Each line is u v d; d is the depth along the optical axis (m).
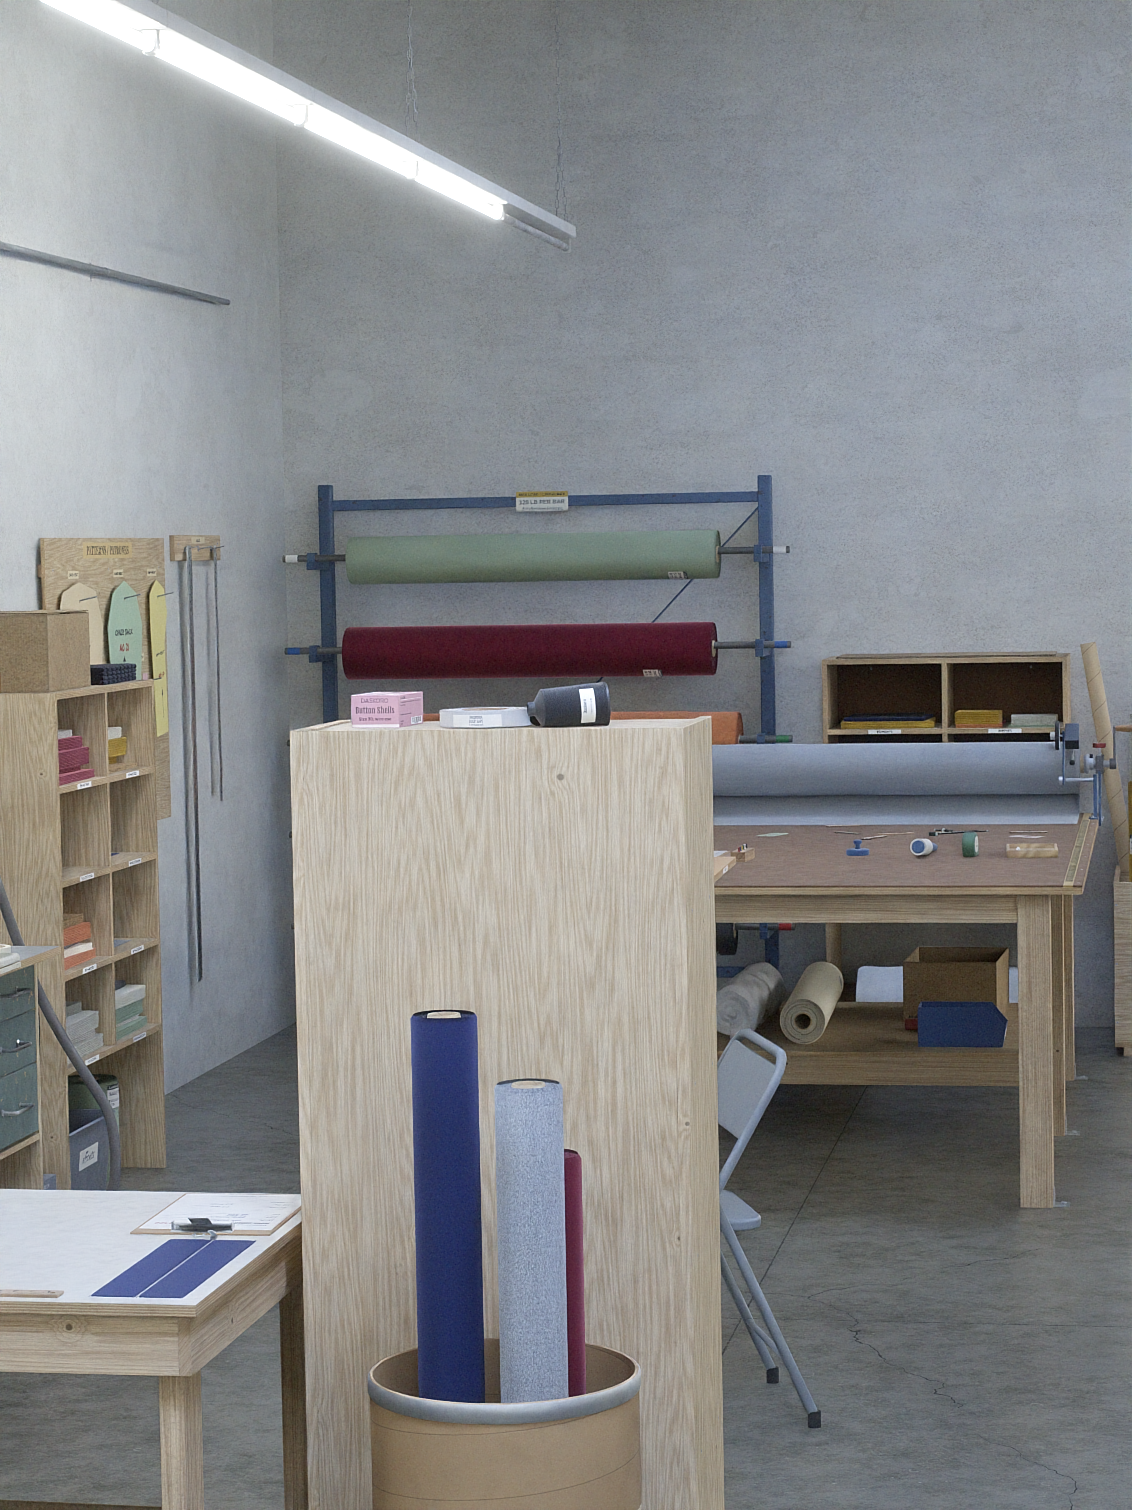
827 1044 10.435
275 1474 6.588
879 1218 8.977
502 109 12.605
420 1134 4.853
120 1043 9.508
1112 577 12.316
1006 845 9.959
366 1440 5.188
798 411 12.481
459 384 12.701
